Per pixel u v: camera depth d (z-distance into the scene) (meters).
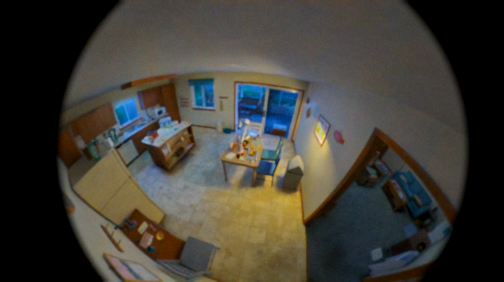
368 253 1.229
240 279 1.067
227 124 4.645
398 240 1.188
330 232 1.777
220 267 1.175
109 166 0.636
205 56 0.598
